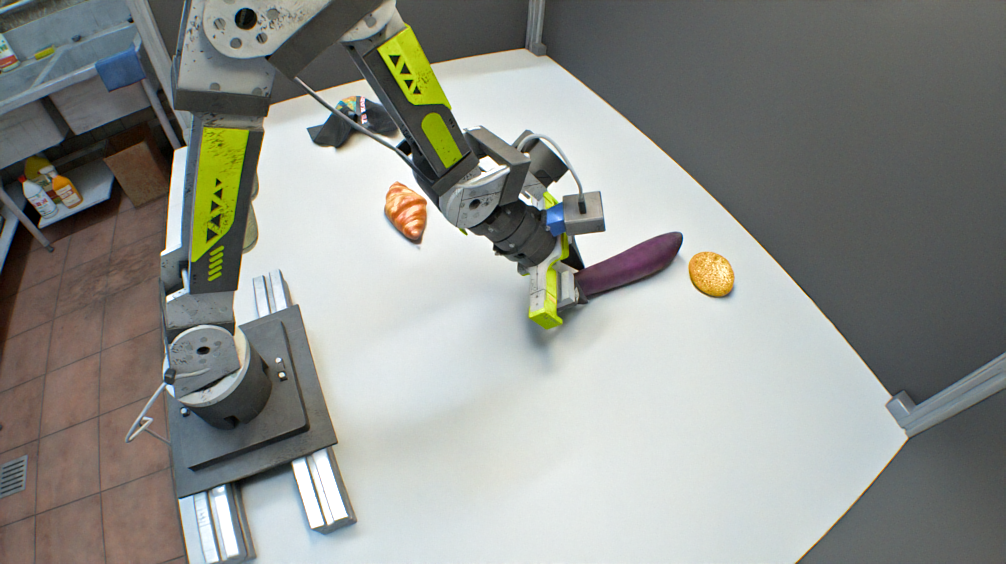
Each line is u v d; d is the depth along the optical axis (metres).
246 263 0.614
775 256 0.649
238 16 0.191
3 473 1.083
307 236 0.648
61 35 1.492
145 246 1.771
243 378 0.377
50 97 1.313
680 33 0.656
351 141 0.798
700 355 0.544
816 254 0.573
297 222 0.666
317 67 0.877
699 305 0.592
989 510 0.200
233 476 0.388
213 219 0.259
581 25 0.880
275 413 0.418
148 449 1.224
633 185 0.742
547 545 0.406
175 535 1.072
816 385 0.515
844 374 0.524
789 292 0.612
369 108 0.792
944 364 0.417
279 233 0.651
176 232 0.655
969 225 0.353
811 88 0.487
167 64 0.684
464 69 0.985
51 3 1.383
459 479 0.447
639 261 0.584
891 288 0.469
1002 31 0.261
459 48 0.998
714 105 0.657
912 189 0.406
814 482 0.435
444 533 0.411
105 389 1.336
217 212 0.255
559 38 0.971
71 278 1.642
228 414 0.381
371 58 0.246
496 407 0.498
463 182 0.376
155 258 1.728
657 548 0.402
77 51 1.515
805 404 0.498
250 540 0.385
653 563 0.392
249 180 0.256
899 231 0.438
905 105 0.380
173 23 0.657
